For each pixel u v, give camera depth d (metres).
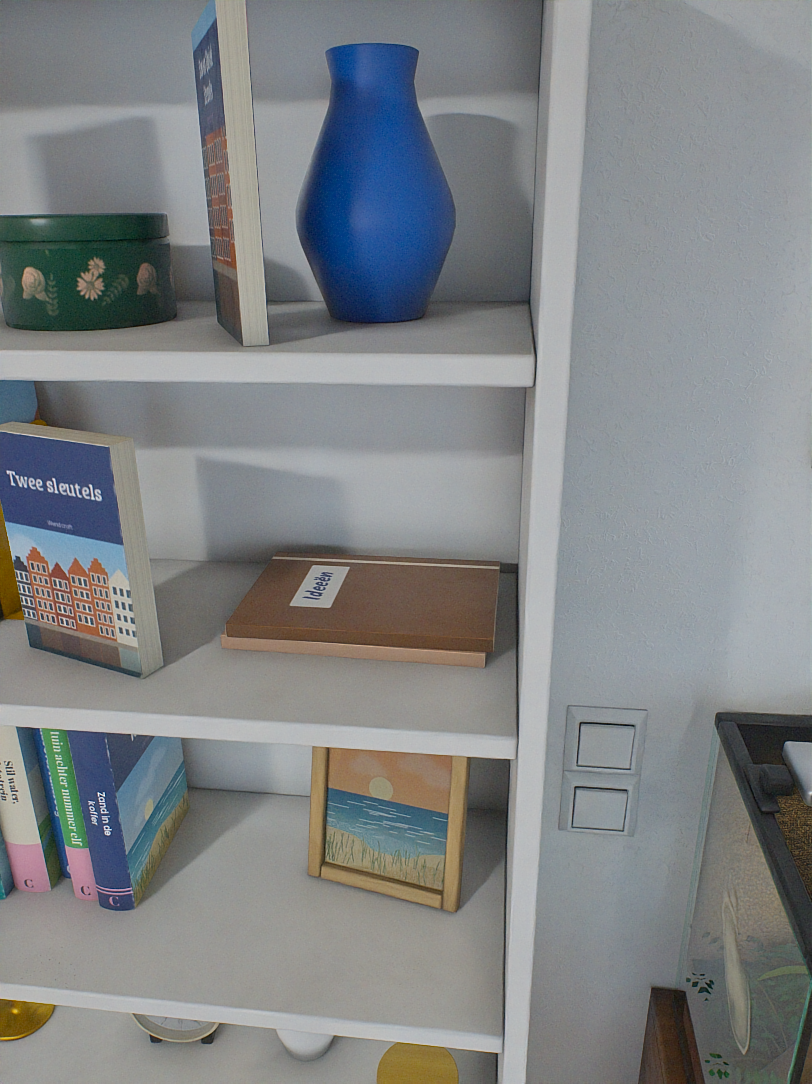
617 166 0.682
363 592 0.708
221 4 0.434
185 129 0.691
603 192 0.691
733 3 0.632
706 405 0.744
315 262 0.577
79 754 0.719
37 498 0.610
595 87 0.664
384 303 0.576
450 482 0.775
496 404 0.743
